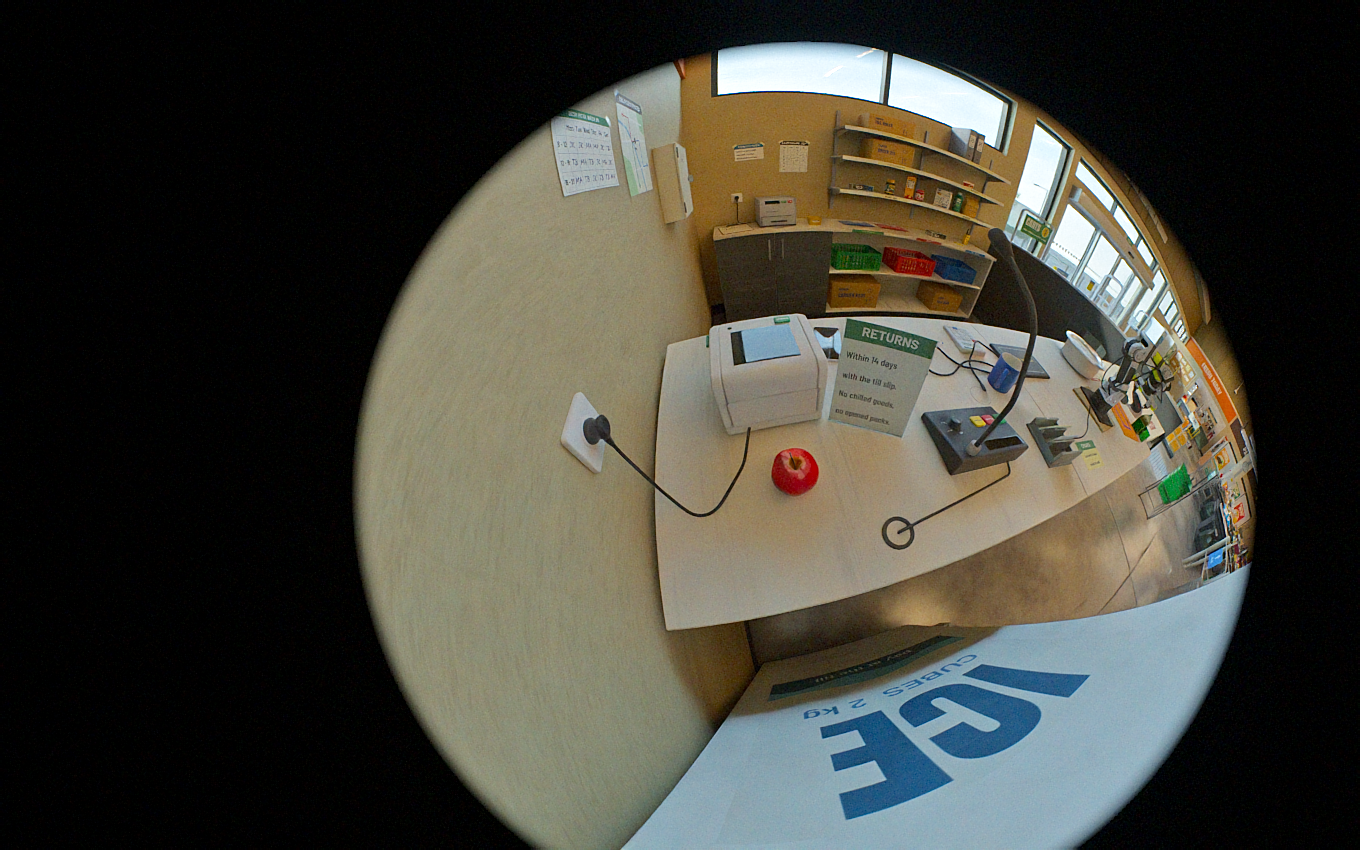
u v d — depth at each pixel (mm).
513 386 155
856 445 528
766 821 115
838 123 705
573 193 134
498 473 139
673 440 524
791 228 1352
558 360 228
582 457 273
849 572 427
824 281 1825
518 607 133
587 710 158
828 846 78
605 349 351
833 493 484
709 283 1948
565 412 250
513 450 160
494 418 133
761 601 404
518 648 115
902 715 291
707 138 705
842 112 602
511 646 108
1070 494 502
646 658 315
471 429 105
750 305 1899
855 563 433
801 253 1563
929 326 745
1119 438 626
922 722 251
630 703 231
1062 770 60
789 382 435
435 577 56
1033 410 615
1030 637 354
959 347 691
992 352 718
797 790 164
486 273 72
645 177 356
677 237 846
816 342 439
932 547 446
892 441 536
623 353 423
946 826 69
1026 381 673
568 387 255
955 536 455
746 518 460
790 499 477
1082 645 211
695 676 453
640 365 510
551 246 152
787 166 1080
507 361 141
